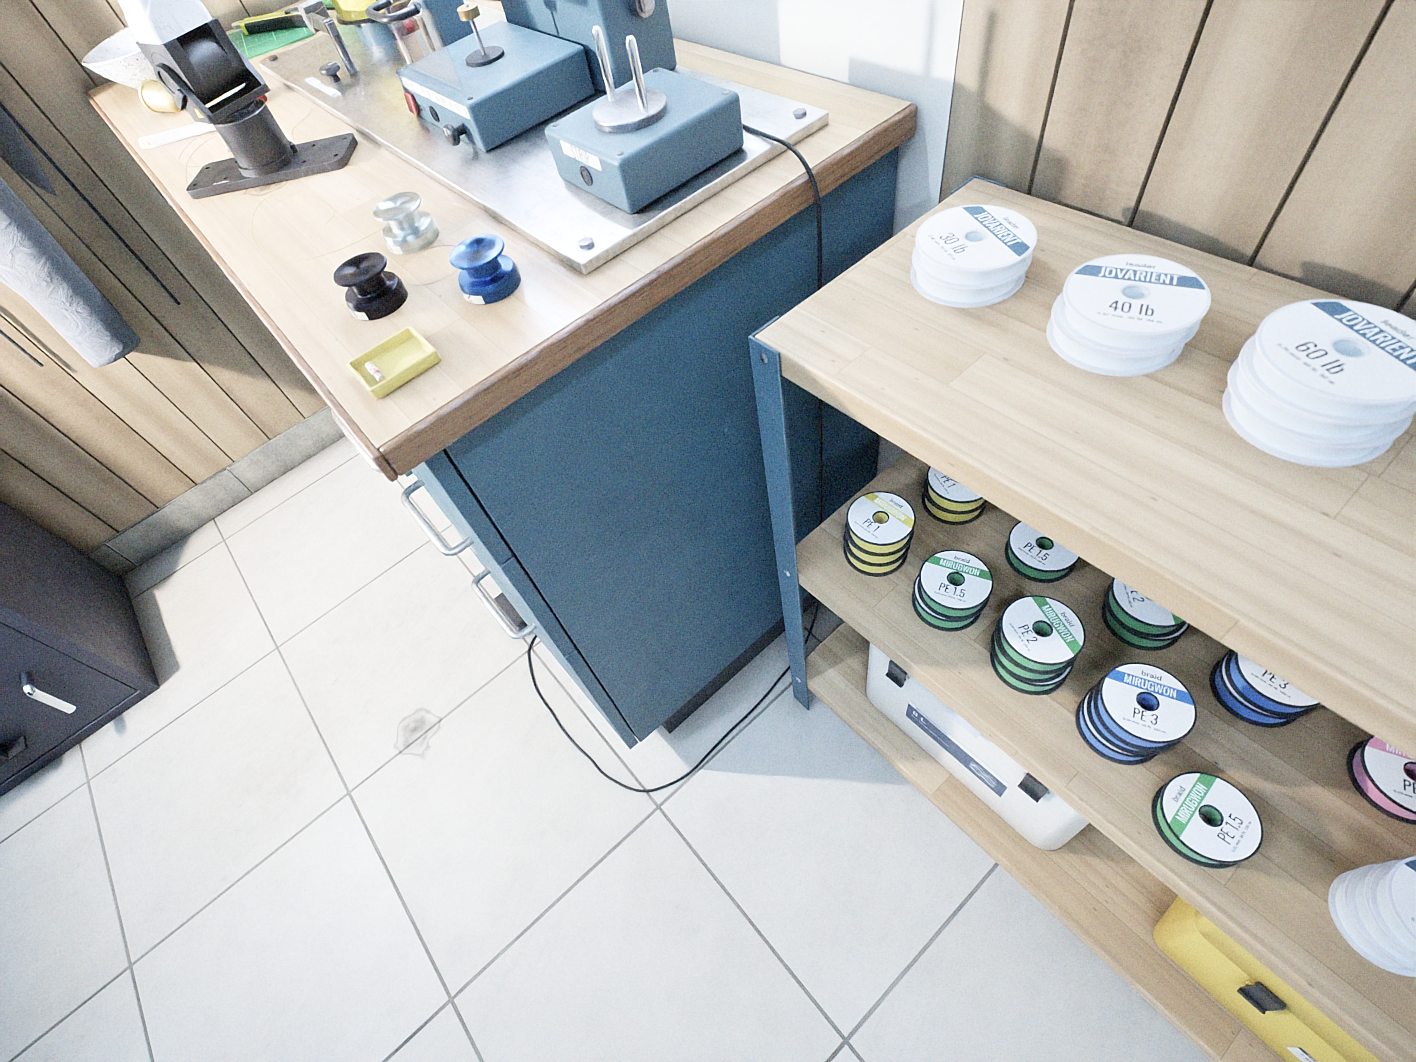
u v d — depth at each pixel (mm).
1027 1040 900
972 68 623
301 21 1169
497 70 754
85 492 1537
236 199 821
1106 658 727
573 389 623
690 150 623
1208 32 482
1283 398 419
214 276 1468
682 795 1155
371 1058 1011
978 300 567
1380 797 605
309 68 1022
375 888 1152
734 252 629
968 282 554
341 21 1001
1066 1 536
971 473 483
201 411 1597
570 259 604
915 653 765
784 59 779
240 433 1680
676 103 630
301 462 1815
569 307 578
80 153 1236
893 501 802
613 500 747
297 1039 1042
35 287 1140
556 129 641
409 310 617
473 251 591
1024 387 508
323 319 632
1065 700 709
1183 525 422
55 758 1406
